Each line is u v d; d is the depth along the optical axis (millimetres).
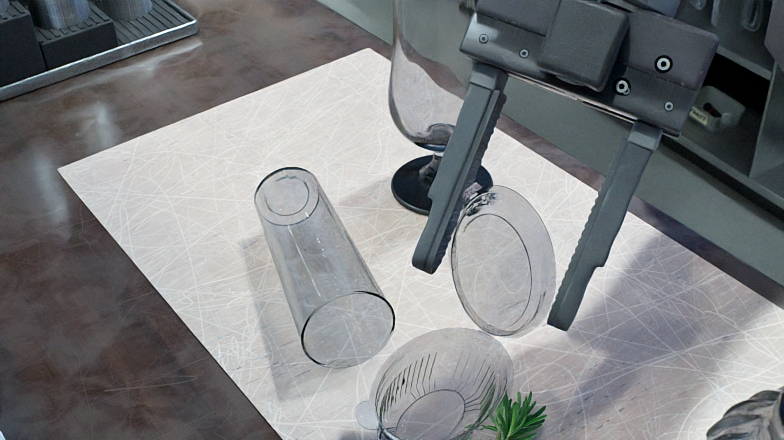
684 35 442
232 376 609
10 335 646
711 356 606
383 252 697
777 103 2180
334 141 811
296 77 897
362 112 845
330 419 579
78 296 674
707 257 681
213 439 571
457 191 482
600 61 432
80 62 912
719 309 638
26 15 864
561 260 683
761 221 2317
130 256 704
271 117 845
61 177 788
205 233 722
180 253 705
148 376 613
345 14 3252
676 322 631
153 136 828
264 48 945
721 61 2745
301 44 948
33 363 625
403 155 791
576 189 747
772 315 632
